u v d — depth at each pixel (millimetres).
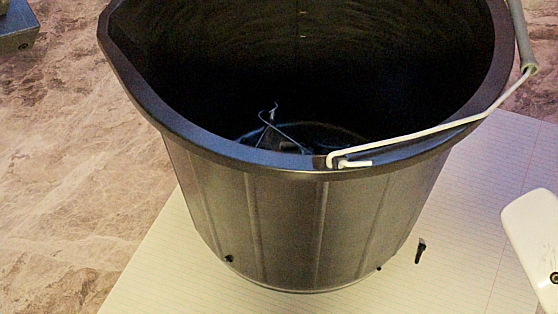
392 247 821
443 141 635
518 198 582
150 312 845
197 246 895
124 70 684
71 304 851
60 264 881
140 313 844
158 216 920
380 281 868
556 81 1052
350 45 908
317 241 742
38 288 863
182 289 862
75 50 1089
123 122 1009
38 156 975
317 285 824
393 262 882
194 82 877
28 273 875
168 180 952
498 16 726
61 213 923
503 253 889
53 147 984
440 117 837
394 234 791
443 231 907
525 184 948
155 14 782
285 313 844
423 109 873
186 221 916
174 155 741
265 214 714
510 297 856
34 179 954
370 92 932
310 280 811
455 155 975
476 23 756
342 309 847
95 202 933
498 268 878
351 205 696
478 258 885
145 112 658
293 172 618
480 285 865
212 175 699
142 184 949
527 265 549
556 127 1003
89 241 900
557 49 1089
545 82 1051
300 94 965
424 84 861
